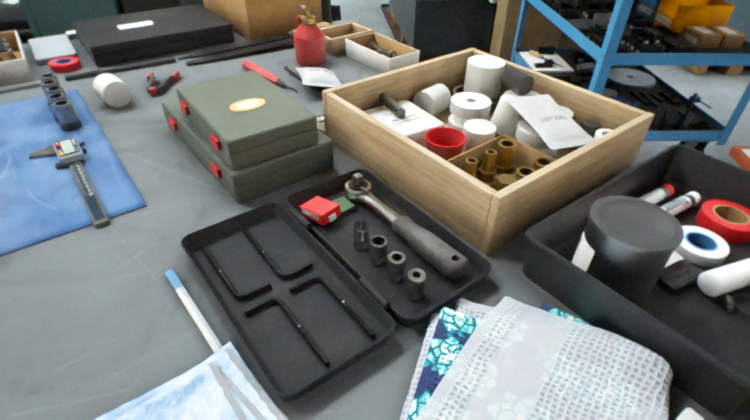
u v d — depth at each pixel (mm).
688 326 431
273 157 571
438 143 644
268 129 548
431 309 422
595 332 402
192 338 415
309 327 421
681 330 427
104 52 908
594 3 2134
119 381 380
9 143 675
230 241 512
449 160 577
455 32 3124
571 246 517
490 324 414
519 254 509
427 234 492
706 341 418
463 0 3001
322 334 416
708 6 1899
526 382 365
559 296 450
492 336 403
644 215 426
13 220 538
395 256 463
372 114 688
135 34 956
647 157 2355
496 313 428
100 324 425
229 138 530
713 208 543
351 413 362
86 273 475
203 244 506
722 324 434
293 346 405
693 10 1907
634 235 404
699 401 368
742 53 1814
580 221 519
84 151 653
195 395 354
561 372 373
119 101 771
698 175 590
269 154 564
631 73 2452
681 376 373
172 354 401
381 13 4365
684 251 496
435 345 398
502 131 659
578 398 355
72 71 898
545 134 592
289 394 352
